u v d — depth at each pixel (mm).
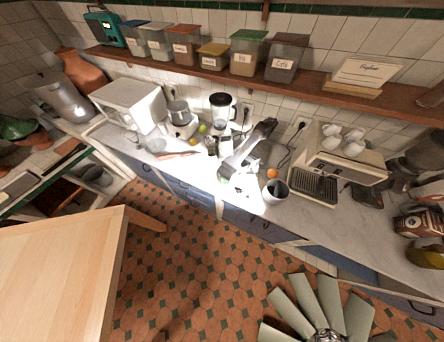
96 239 770
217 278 1295
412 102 481
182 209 1677
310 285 1252
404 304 913
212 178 907
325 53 591
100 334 569
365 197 788
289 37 500
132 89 1081
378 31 491
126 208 891
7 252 744
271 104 866
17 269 699
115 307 1198
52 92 1008
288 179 852
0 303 628
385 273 612
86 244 757
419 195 761
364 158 576
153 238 1502
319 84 568
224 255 1398
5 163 1209
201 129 1113
